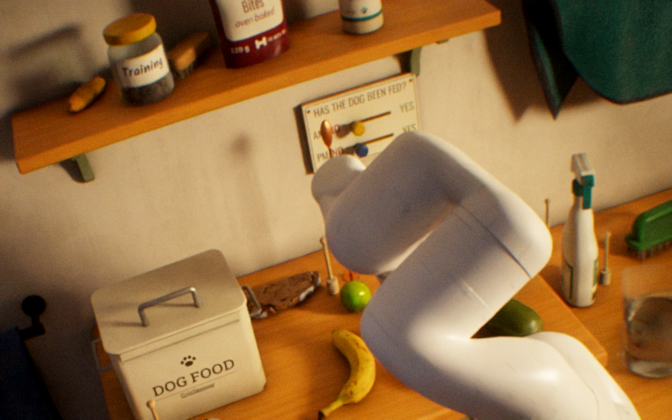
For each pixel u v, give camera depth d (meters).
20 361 1.497
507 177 1.618
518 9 1.406
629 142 1.631
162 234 1.521
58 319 1.578
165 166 1.441
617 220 1.682
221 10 1.195
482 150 1.567
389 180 0.773
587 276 1.480
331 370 1.384
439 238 0.712
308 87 1.412
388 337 0.713
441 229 0.717
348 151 1.490
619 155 1.646
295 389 1.371
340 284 1.529
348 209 0.789
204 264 1.358
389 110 1.459
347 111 1.442
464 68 1.454
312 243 1.608
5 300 1.526
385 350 0.716
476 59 1.448
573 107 1.553
